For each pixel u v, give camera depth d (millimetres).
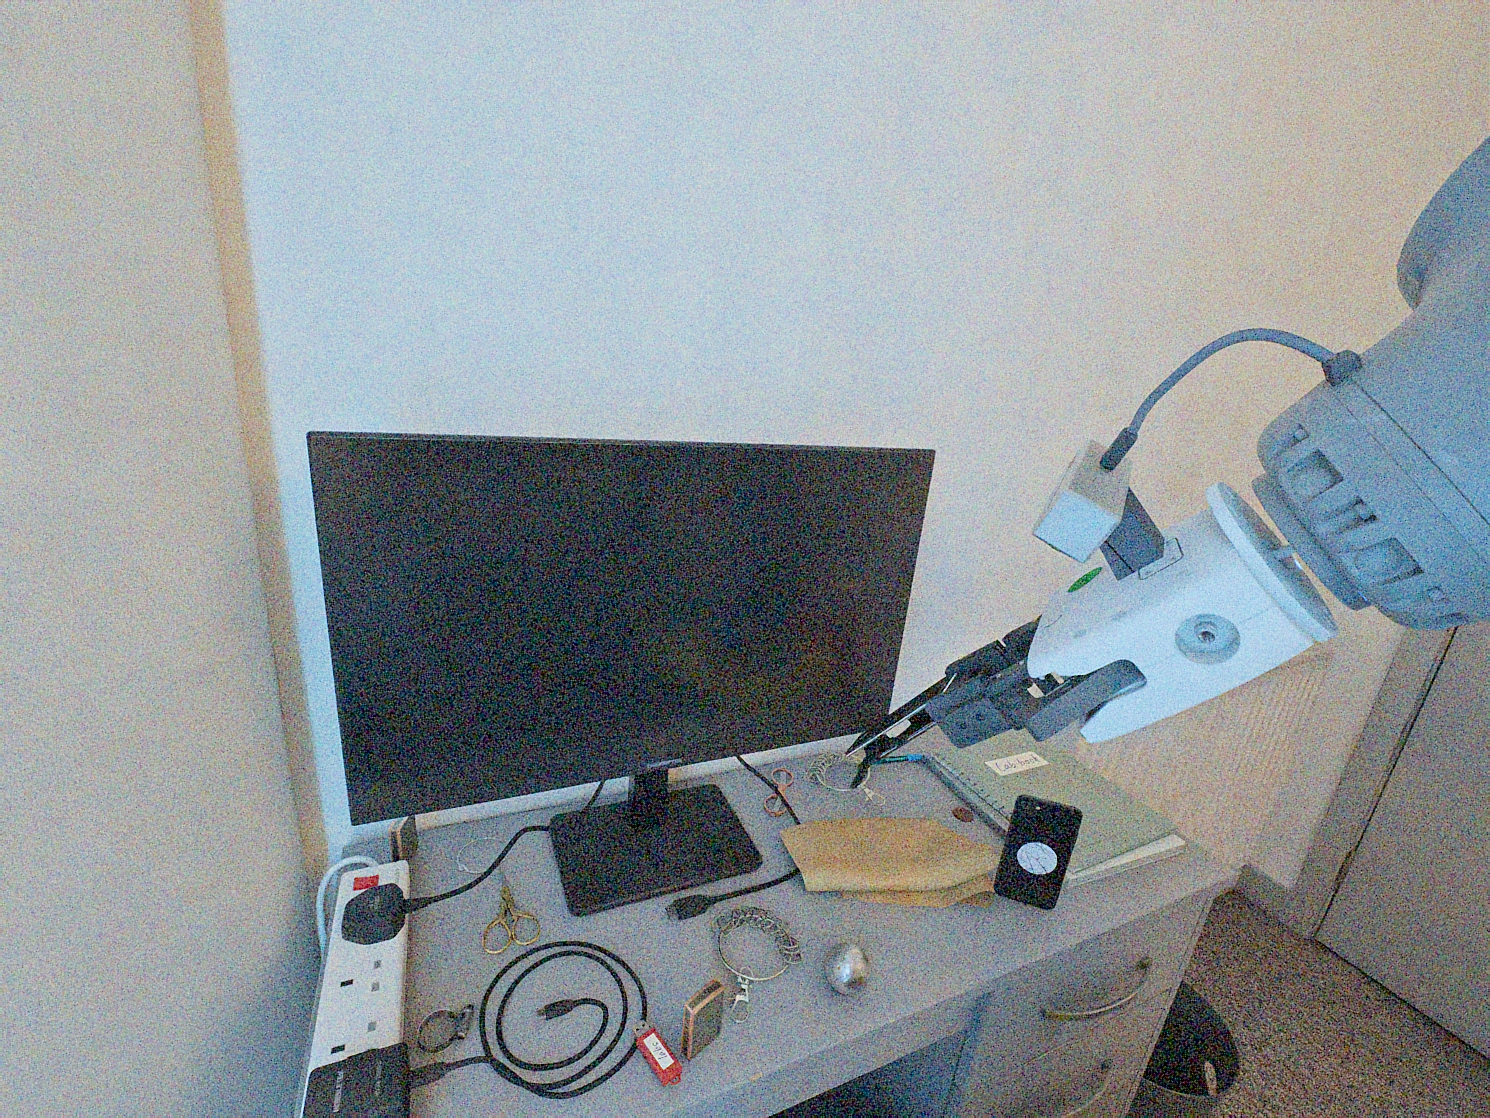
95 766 450
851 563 718
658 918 661
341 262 571
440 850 723
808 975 613
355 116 544
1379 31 1011
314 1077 430
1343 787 1564
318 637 658
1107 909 721
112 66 400
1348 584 230
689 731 700
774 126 684
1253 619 237
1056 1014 707
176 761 508
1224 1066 1014
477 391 648
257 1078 630
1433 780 1424
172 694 498
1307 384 1222
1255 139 972
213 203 524
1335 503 215
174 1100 543
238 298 550
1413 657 1436
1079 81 817
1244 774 1420
